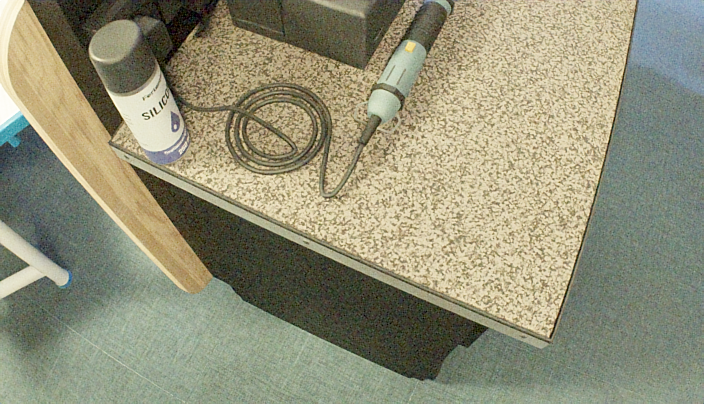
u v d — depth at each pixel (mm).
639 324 1413
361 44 633
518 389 1349
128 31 467
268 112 654
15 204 1564
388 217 598
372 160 627
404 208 602
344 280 809
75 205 1565
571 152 633
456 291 563
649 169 1622
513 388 1351
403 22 714
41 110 586
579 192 611
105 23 506
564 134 643
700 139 1675
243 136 634
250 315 1434
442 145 635
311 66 683
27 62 531
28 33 513
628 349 1384
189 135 631
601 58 696
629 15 734
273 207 602
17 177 1606
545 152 632
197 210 851
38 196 1577
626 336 1400
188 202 836
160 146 586
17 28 494
